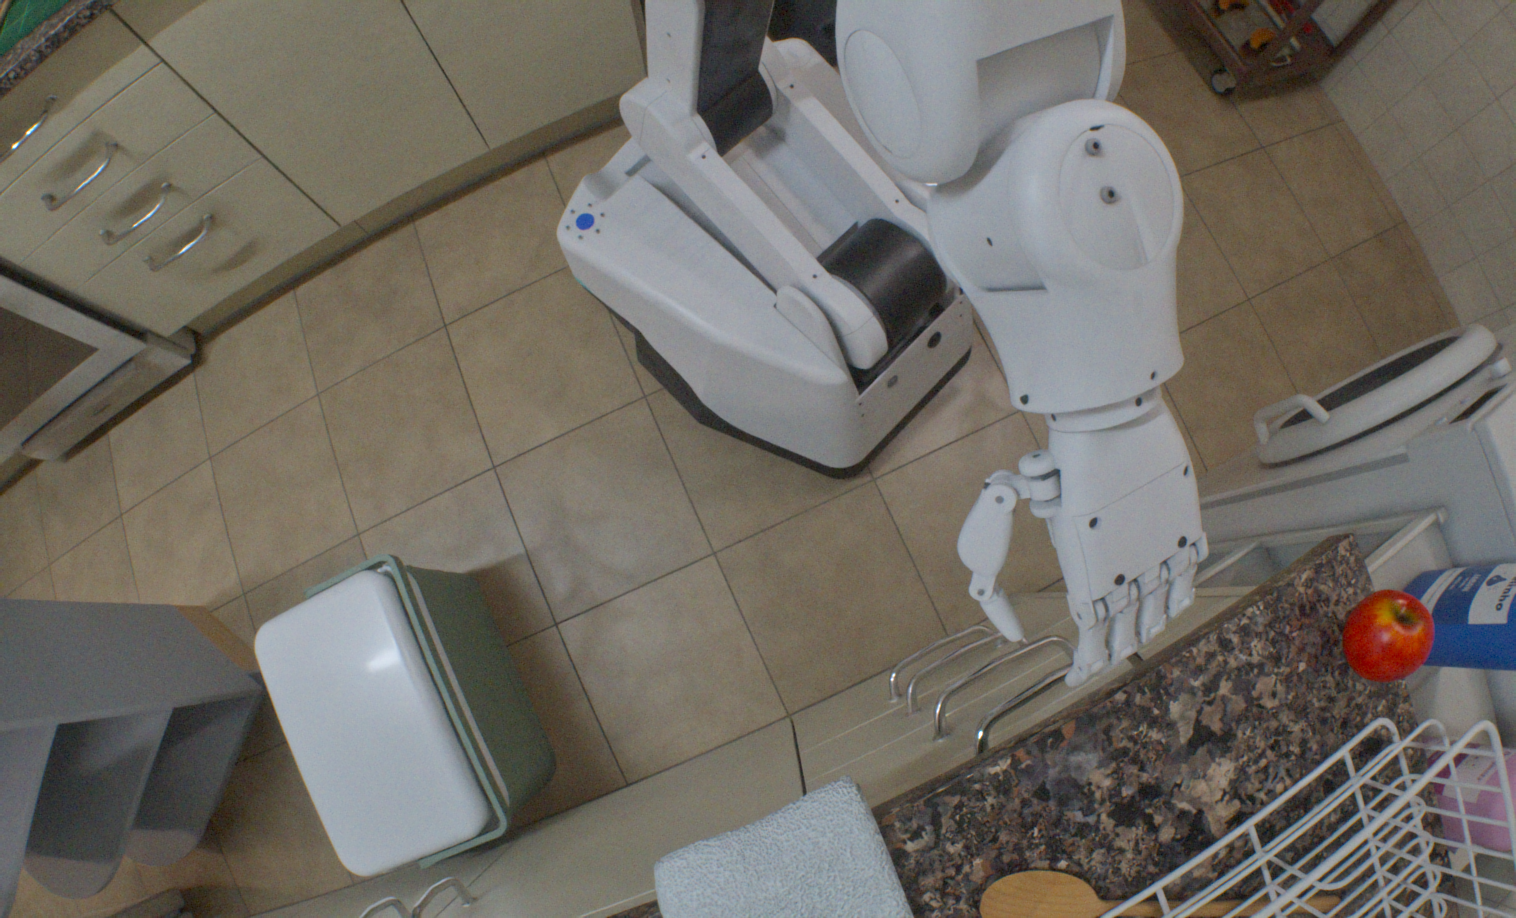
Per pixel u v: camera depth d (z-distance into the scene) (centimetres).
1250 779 42.5
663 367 125.2
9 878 63.5
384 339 141.9
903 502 136.3
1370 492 71.7
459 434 138.5
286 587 133.2
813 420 112.7
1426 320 143.8
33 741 67.4
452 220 146.3
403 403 139.5
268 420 139.1
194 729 116.9
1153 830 42.0
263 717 128.6
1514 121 104.3
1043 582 133.8
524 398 139.6
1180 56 155.0
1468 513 57.4
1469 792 43.4
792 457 129.6
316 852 124.1
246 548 134.5
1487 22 98.4
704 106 86.1
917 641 132.1
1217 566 93.2
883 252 94.7
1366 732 40.5
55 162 74.4
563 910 60.5
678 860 42.6
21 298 87.7
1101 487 29.7
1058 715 45.4
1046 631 88.7
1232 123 151.8
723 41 73.8
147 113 79.3
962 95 22.7
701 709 130.1
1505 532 52.9
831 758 78.2
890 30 22.8
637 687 130.7
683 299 103.0
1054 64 23.9
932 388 129.9
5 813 65.3
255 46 81.6
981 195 26.9
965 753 59.1
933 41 21.6
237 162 99.3
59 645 82.2
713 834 67.9
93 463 137.6
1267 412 96.1
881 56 24.3
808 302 93.0
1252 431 138.7
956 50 21.5
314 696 93.1
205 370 141.2
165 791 114.5
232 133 93.3
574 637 132.1
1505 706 56.7
